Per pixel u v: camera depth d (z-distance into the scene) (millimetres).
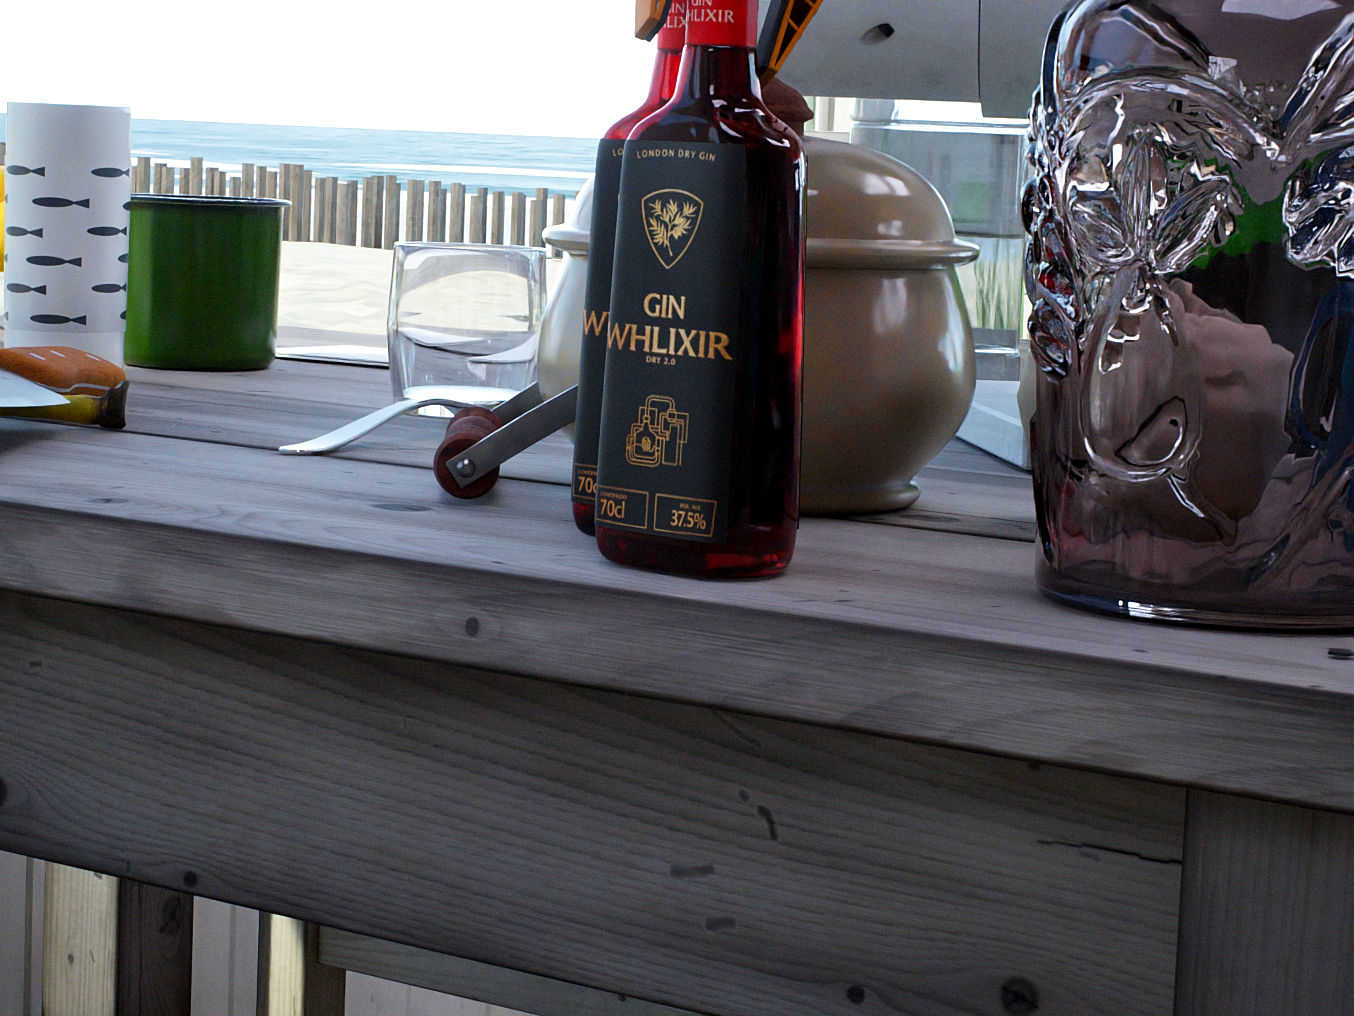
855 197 1066
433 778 999
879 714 839
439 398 1294
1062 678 807
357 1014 2447
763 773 927
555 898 974
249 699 1043
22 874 2155
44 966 1986
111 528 999
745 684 863
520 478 1162
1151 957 857
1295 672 791
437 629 925
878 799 904
